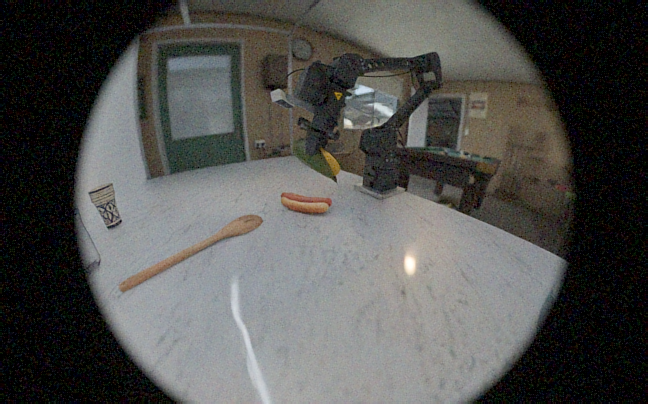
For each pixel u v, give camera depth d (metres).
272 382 0.090
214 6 0.833
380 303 0.167
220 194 0.498
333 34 1.645
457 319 0.131
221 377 0.085
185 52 1.011
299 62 1.634
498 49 1.055
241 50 1.256
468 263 0.207
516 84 1.580
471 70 1.890
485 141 2.449
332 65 0.315
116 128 0.446
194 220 0.334
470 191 1.092
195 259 0.219
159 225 0.301
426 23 1.137
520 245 0.221
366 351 0.118
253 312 0.153
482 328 0.112
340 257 0.244
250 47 1.288
